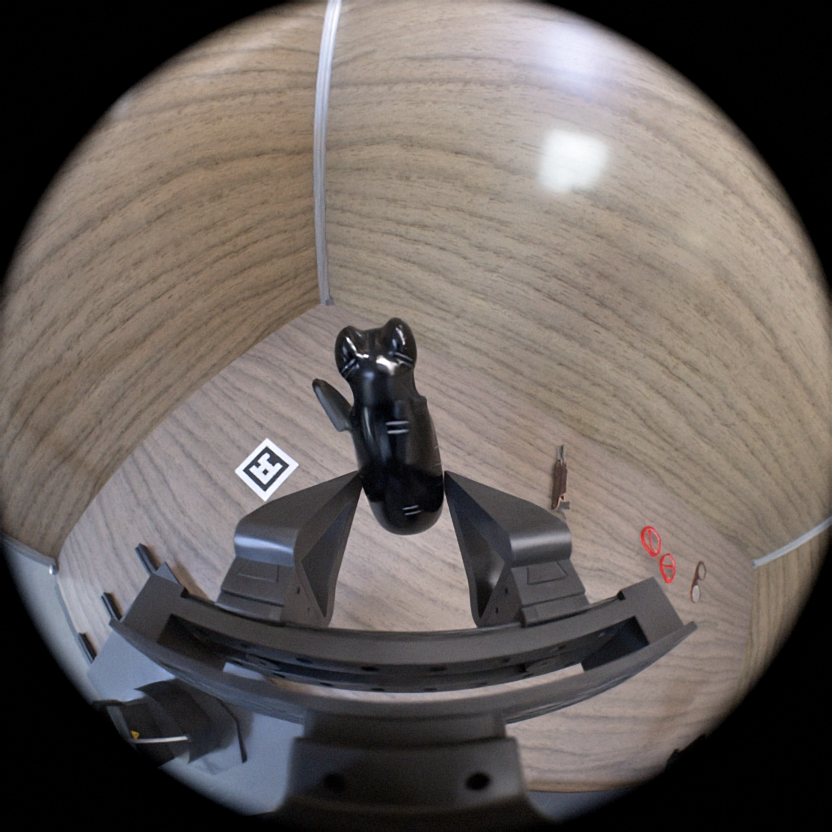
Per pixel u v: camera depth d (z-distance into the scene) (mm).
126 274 250
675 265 252
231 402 510
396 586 359
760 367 214
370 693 255
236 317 523
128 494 347
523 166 291
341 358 96
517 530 70
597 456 535
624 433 492
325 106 314
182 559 316
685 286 259
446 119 280
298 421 505
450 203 398
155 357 382
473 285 493
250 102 212
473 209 387
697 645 250
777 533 257
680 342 315
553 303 427
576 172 254
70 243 122
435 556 392
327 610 86
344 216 521
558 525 70
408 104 277
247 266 474
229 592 52
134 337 321
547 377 532
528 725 221
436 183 381
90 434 285
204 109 162
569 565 65
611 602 54
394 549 392
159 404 433
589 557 401
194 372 489
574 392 514
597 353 433
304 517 76
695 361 311
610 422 500
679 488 462
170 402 459
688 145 113
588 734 189
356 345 96
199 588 297
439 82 225
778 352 172
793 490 201
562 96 170
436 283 533
